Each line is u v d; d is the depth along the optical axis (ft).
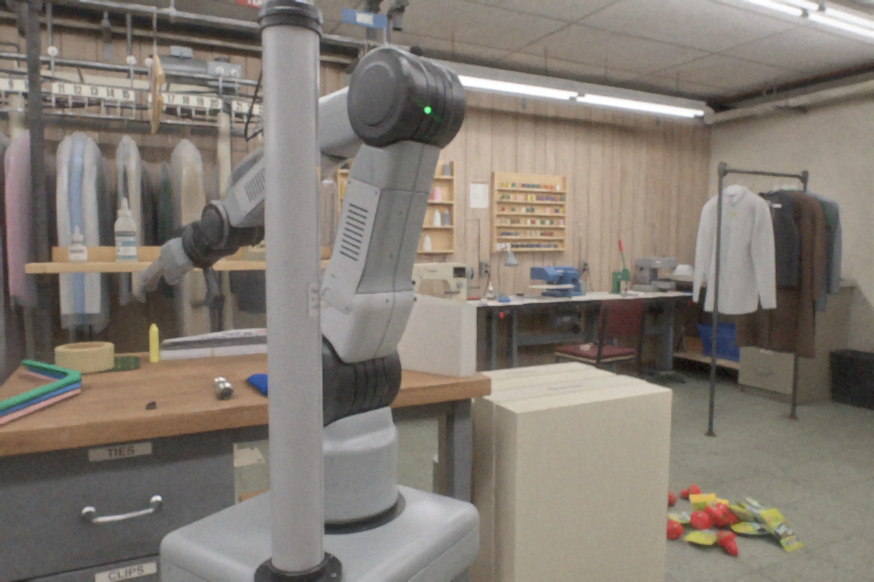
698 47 13.107
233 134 11.509
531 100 15.818
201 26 11.280
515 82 12.414
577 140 16.577
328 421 2.335
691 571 7.138
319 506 1.964
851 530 8.142
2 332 4.404
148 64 8.545
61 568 3.155
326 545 2.228
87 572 3.212
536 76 12.907
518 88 13.052
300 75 1.817
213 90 10.128
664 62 14.216
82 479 3.171
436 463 5.905
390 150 2.095
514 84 12.662
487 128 15.290
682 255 18.694
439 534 2.350
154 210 12.035
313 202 1.877
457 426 4.173
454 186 14.671
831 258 12.443
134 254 4.635
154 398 3.525
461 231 15.170
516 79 12.484
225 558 2.135
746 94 16.614
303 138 1.836
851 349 15.083
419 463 10.654
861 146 14.949
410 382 3.967
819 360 14.782
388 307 2.287
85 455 3.170
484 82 12.357
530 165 15.948
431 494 2.689
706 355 17.337
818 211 11.880
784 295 12.633
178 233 3.233
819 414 13.741
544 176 16.125
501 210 15.602
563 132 16.348
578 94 13.417
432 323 4.214
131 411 3.251
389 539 2.277
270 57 1.812
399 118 2.016
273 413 1.905
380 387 2.452
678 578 6.988
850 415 13.656
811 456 11.013
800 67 14.481
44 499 3.099
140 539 3.319
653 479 5.040
